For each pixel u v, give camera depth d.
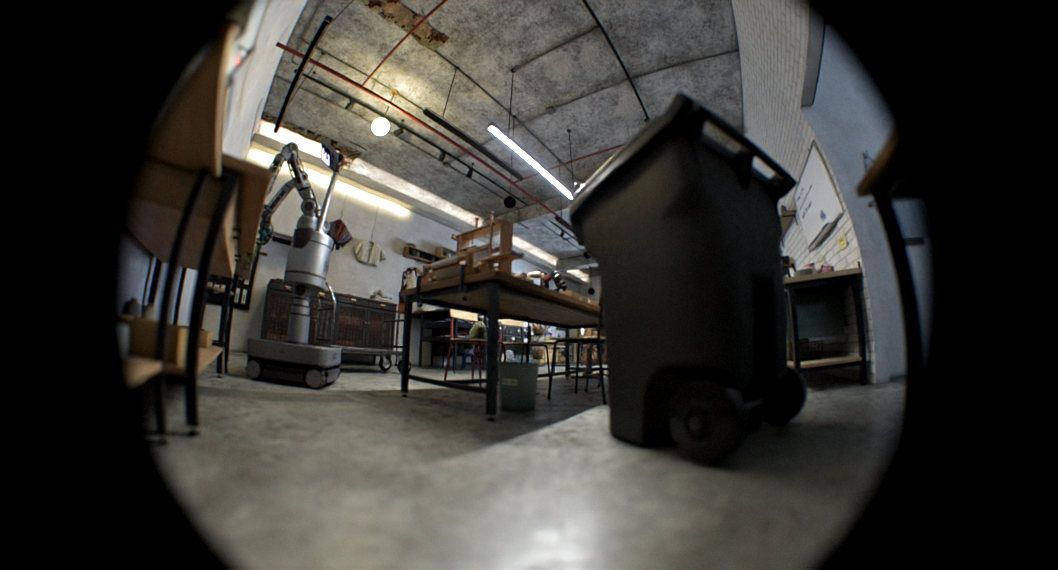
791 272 2.443
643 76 2.570
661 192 0.808
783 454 0.518
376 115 3.183
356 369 3.184
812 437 0.551
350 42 1.974
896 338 0.824
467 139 2.628
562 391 2.394
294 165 1.542
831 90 1.142
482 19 1.975
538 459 0.780
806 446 0.510
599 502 0.493
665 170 0.783
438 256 5.782
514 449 0.873
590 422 1.247
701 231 0.719
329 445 0.675
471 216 6.461
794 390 0.729
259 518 0.250
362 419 1.041
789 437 0.617
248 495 0.293
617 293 1.032
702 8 1.526
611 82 2.740
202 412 0.552
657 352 0.813
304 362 1.489
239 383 1.116
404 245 5.295
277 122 1.748
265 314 2.646
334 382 1.905
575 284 11.246
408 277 4.606
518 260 8.331
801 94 1.131
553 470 0.691
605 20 1.925
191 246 0.681
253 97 1.732
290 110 2.685
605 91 2.894
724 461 0.591
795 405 0.712
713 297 0.684
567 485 0.591
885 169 0.289
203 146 0.358
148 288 0.767
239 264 1.480
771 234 0.839
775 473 0.436
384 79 2.601
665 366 0.794
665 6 1.628
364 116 3.158
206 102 0.257
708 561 0.241
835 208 1.187
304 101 2.613
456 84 2.834
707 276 0.698
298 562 0.199
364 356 4.360
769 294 0.794
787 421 0.729
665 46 2.097
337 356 1.878
